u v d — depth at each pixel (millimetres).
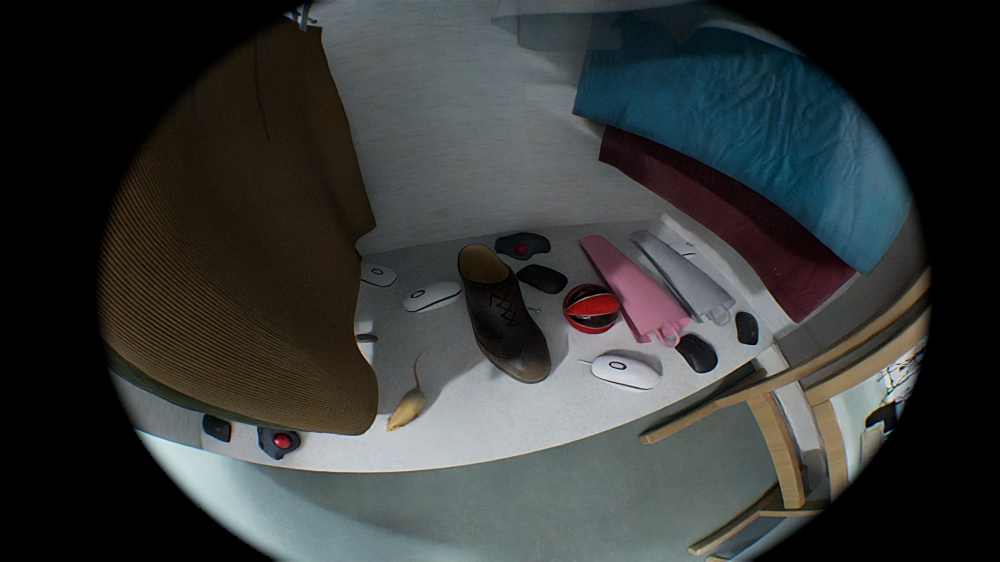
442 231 603
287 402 118
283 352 122
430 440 312
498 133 419
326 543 164
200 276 67
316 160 238
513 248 571
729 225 282
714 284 449
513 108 375
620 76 224
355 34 146
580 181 569
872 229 59
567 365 410
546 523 288
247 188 116
